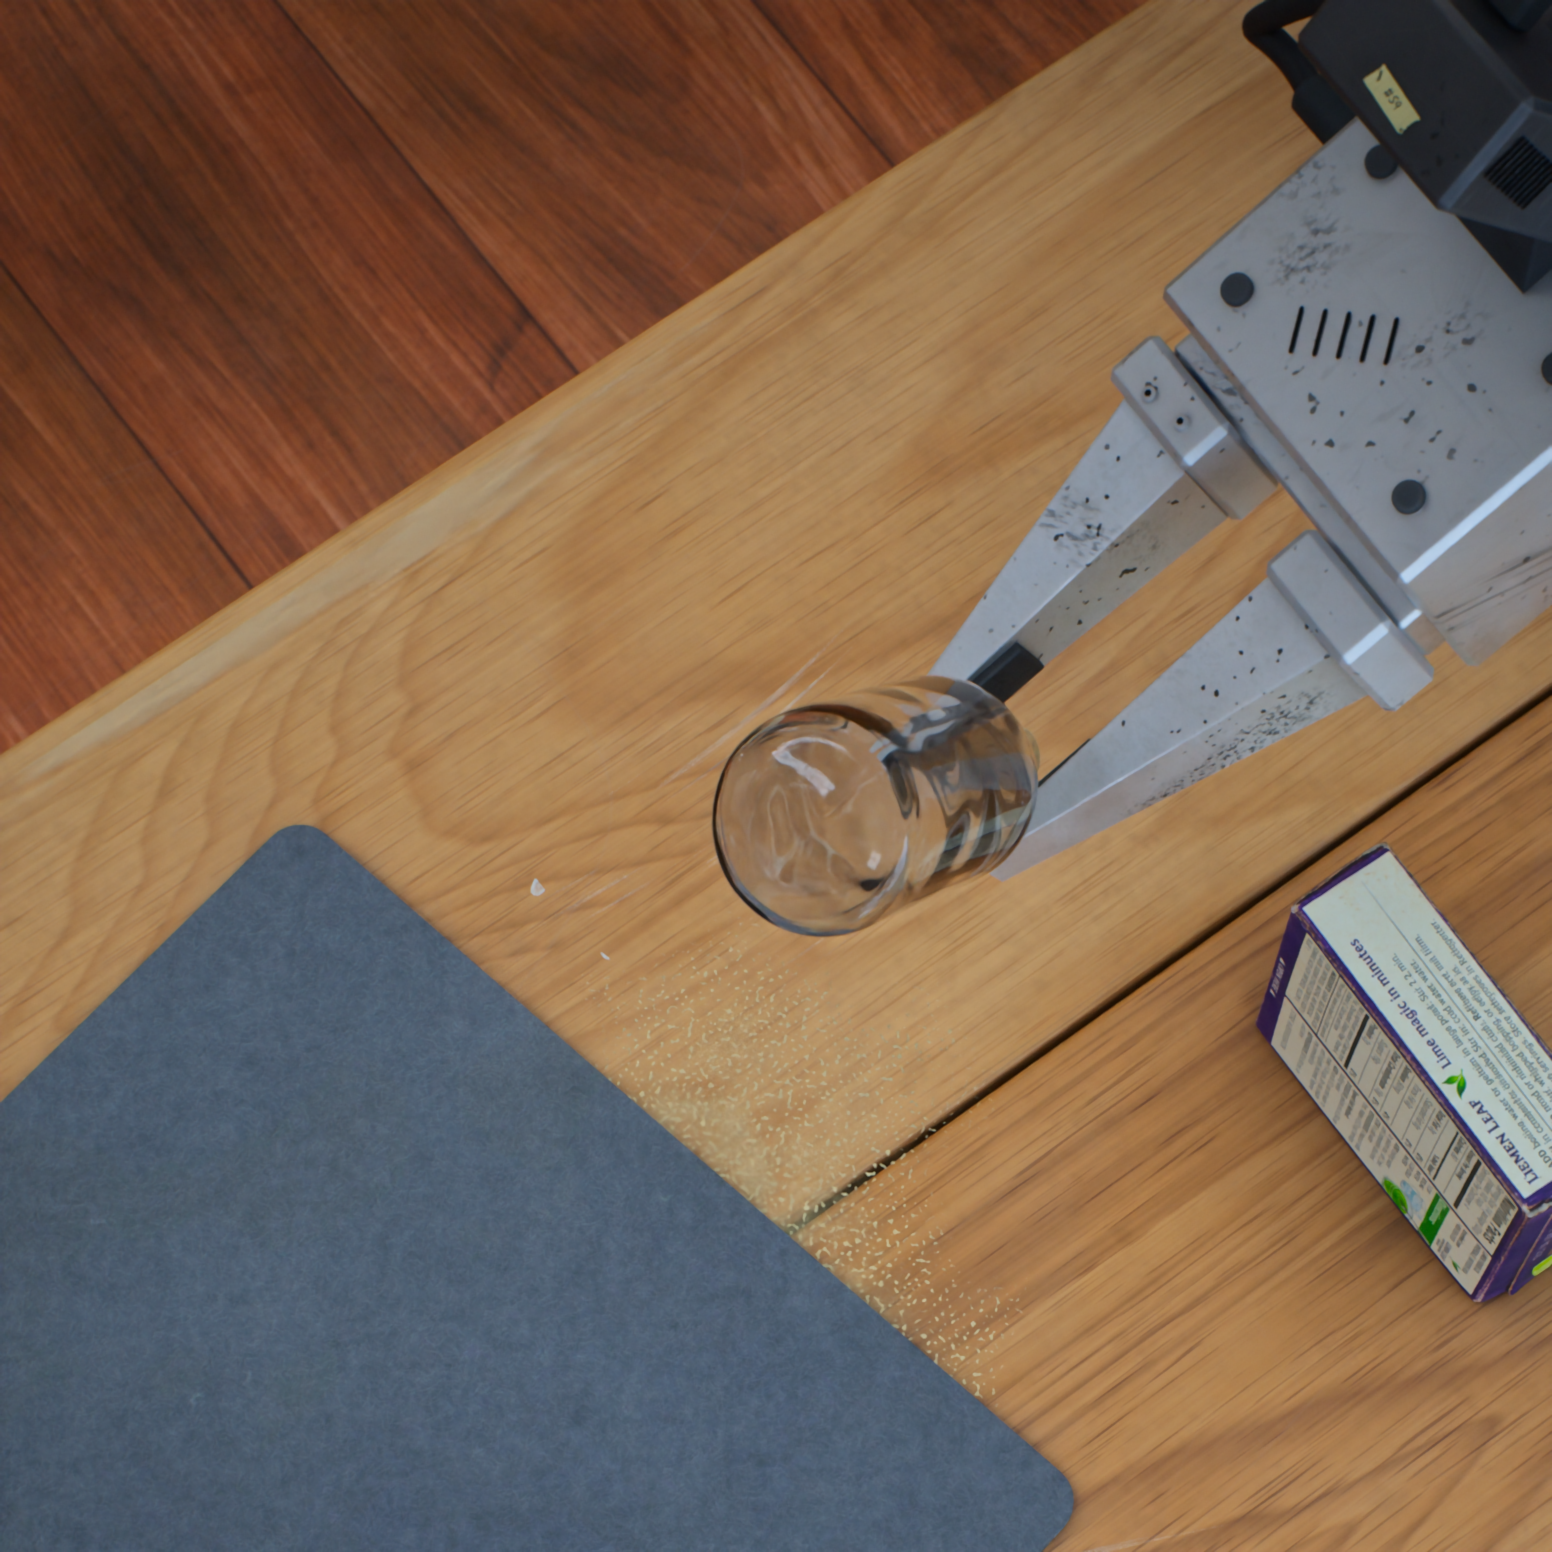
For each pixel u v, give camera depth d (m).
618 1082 0.857
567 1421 0.833
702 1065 0.858
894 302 0.911
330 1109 0.852
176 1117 0.852
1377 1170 0.843
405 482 1.759
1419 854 0.873
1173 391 0.687
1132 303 0.911
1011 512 0.896
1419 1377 0.839
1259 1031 0.861
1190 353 0.695
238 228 1.795
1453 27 0.585
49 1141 0.850
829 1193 0.851
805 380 0.905
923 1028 0.861
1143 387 0.689
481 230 1.795
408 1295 0.840
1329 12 0.599
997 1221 0.849
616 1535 0.826
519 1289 0.841
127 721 0.881
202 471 1.761
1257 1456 0.834
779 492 0.897
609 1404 0.834
